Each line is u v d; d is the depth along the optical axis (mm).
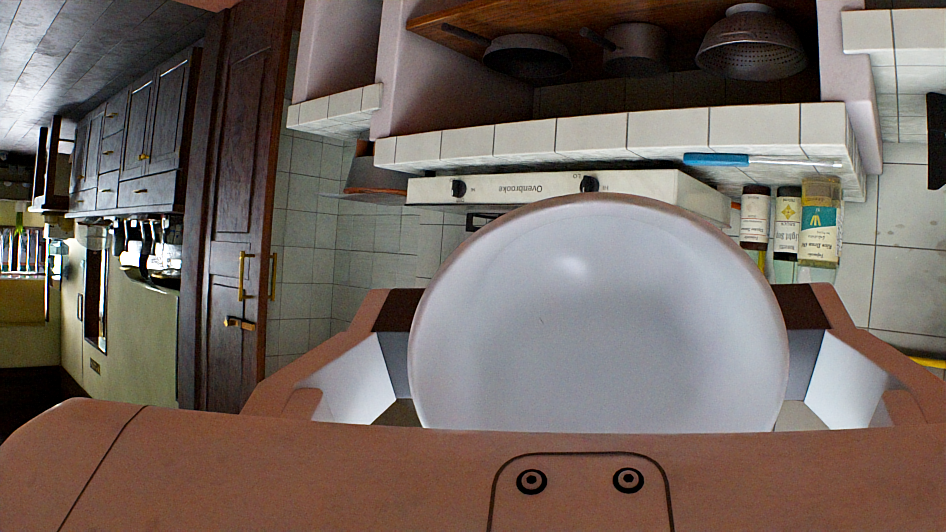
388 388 116
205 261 2040
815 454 61
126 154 2804
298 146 2339
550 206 85
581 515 61
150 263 2953
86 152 3471
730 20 1026
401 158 1363
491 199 1279
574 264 135
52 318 6563
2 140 4789
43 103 3407
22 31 2064
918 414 70
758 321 88
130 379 4541
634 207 83
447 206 1379
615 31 1252
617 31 1248
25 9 1835
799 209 1110
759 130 830
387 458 71
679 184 1008
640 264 130
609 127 1006
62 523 67
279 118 1753
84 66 2655
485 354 126
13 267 7627
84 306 5653
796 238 1114
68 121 4035
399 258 2264
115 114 2969
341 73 1747
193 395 2093
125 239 3544
